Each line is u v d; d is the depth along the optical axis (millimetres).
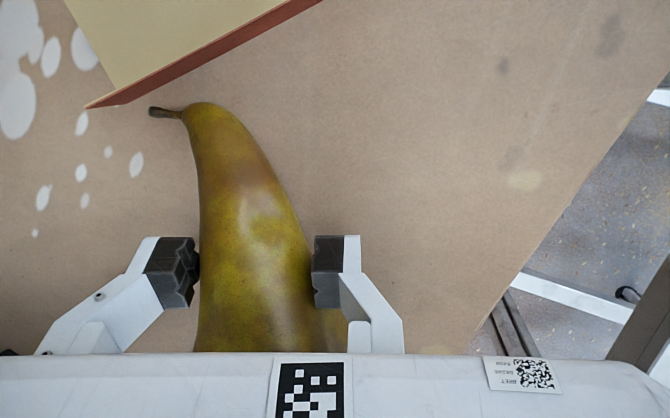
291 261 145
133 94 163
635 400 93
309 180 175
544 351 1110
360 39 158
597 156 159
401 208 173
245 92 168
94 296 128
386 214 175
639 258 1018
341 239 142
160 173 181
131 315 137
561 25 149
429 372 99
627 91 153
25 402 100
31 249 199
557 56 152
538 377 97
